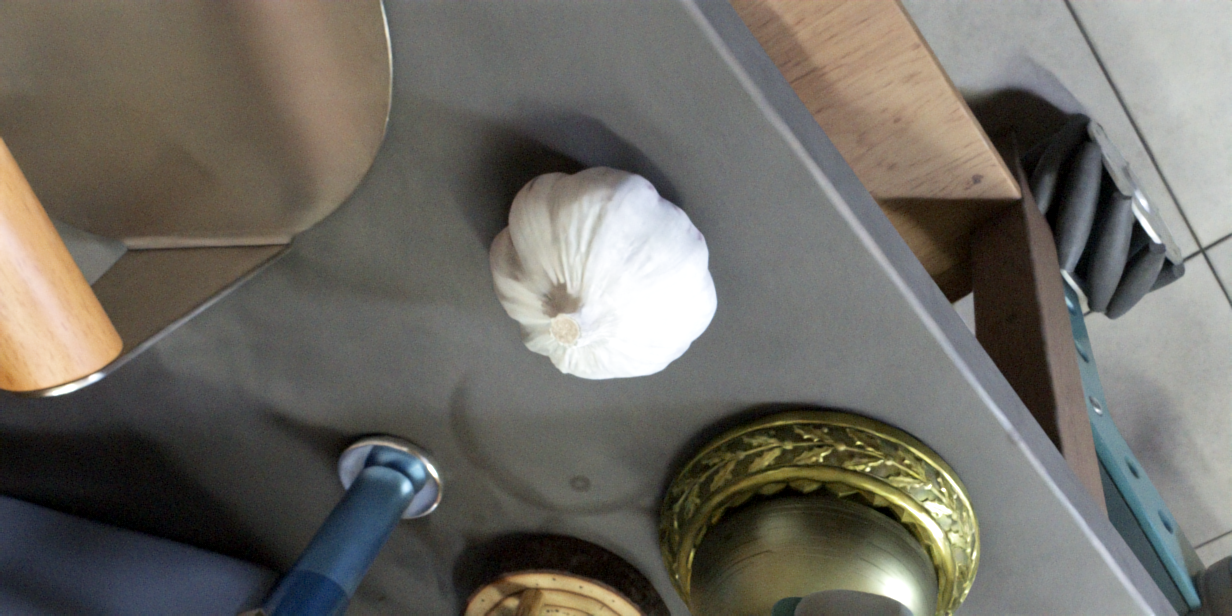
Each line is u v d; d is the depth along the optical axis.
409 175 0.286
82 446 0.335
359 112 0.273
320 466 0.343
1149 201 0.766
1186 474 1.020
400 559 0.369
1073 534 0.372
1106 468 0.613
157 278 0.278
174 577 0.345
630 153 0.284
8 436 0.332
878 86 0.648
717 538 0.325
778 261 0.305
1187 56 0.780
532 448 0.342
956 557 0.353
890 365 0.327
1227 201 0.850
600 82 0.272
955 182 0.687
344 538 0.309
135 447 0.336
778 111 0.282
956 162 0.679
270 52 0.263
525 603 0.354
